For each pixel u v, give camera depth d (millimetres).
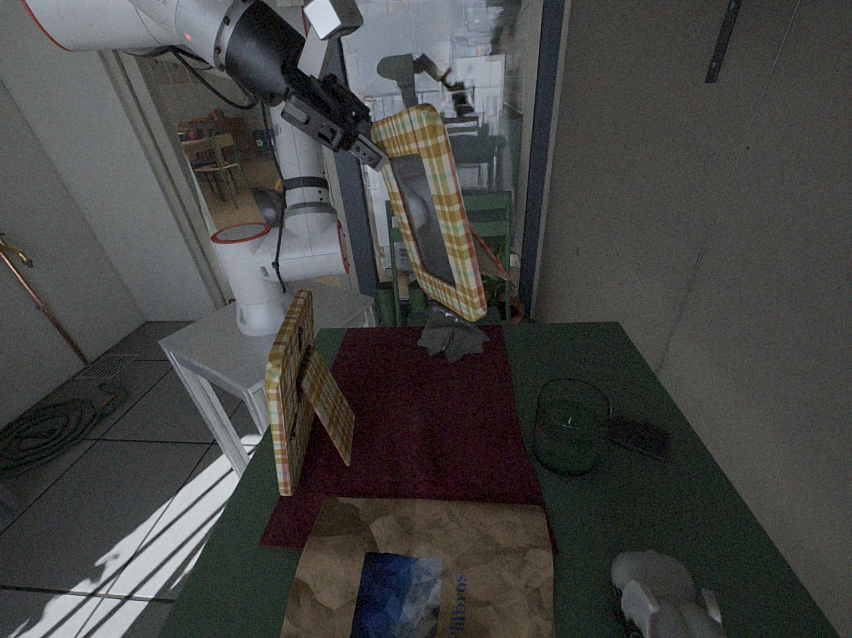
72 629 950
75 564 1084
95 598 1005
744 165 479
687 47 602
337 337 721
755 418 463
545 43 1344
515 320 1575
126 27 399
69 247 1843
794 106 407
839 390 359
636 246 781
